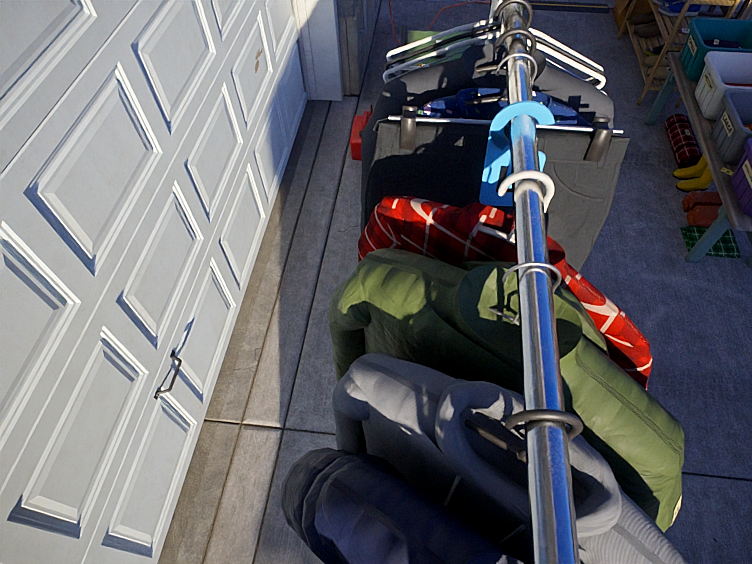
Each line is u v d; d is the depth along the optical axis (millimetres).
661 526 549
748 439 2174
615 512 394
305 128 3407
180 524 1994
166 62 1655
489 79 808
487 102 745
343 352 799
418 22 4195
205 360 2189
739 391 2301
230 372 2372
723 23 2920
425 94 805
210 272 2168
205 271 2102
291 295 2622
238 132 2341
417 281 570
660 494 500
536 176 497
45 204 1190
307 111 3514
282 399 2293
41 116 1141
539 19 4210
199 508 2028
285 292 2633
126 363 1599
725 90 2549
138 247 1584
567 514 326
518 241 468
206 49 1942
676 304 2574
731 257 2741
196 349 2087
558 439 353
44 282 1214
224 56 2100
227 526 1989
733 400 2276
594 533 398
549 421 360
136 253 1575
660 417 499
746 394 2292
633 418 488
